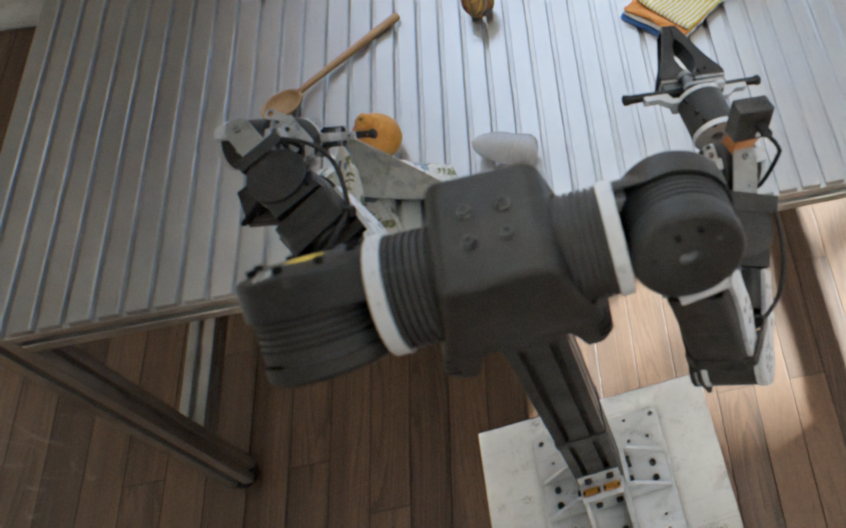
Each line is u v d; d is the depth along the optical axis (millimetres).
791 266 2084
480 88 1387
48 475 1789
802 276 2070
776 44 1465
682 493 1326
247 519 1749
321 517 1754
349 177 1187
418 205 1265
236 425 1852
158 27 1445
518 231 677
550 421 971
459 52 1427
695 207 705
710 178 752
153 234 1232
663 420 1387
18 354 1207
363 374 1919
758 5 1497
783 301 2034
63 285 1186
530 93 1383
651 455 1338
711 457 1357
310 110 1357
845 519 1769
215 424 1663
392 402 1886
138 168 1292
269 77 1391
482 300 668
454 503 1773
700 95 970
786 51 1441
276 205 914
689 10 1465
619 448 1283
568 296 703
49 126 1331
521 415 1875
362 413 1871
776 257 2097
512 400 1893
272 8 1473
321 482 1791
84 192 1268
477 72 1405
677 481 1336
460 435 1849
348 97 1384
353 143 1199
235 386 1899
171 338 1957
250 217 968
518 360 824
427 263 685
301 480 1793
